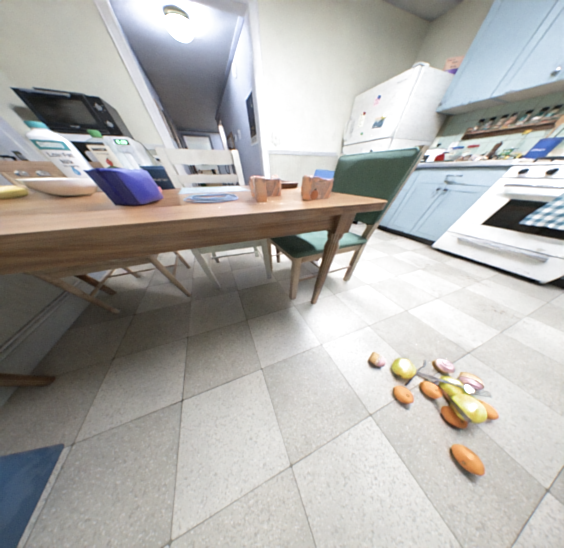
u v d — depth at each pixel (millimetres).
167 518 354
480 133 1396
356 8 1244
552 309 888
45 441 456
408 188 1590
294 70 1375
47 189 428
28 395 551
